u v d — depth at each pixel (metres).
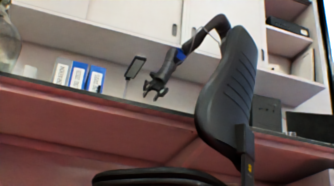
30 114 1.597
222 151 1.141
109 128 1.664
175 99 2.403
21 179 1.896
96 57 2.320
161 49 2.190
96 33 2.100
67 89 1.375
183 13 2.281
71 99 1.413
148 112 1.484
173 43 2.160
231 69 1.266
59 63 1.799
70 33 2.118
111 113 1.446
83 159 2.047
